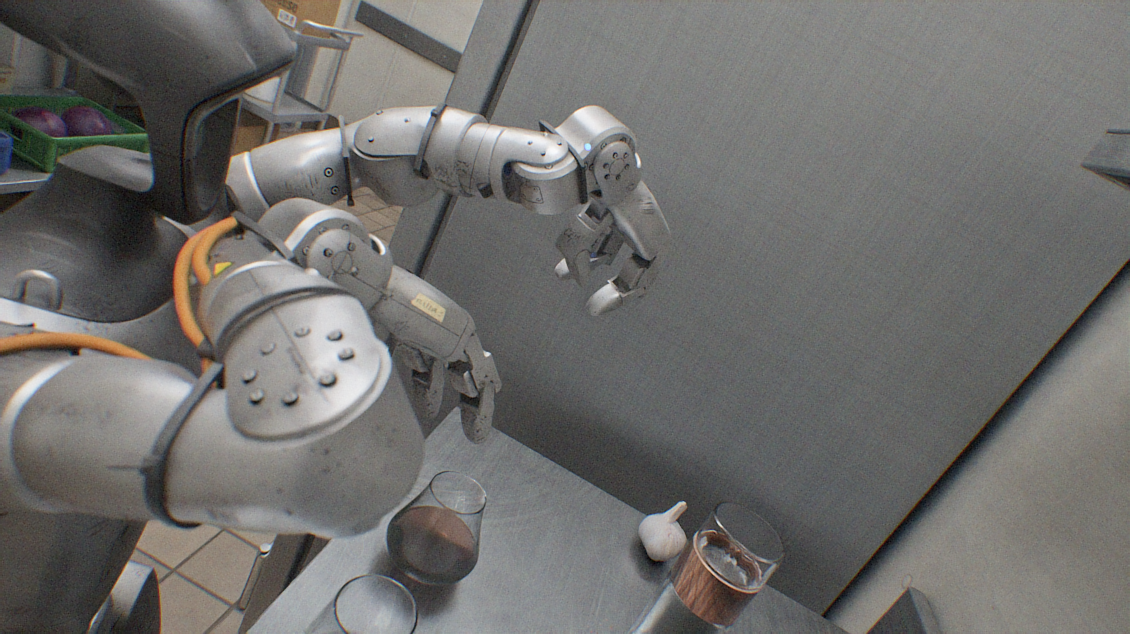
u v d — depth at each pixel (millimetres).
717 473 931
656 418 928
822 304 832
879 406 852
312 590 553
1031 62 711
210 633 1407
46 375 280
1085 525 643
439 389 543
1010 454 797
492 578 651
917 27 725
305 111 3173
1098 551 614
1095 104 709
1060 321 776
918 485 870
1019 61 713
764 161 800
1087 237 746
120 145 2385
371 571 595
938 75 734
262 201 543
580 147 518
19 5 320
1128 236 737
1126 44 689
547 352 937
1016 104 725
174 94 343
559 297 910
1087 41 695
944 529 839
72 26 324
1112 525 615
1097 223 740
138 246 416
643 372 913
